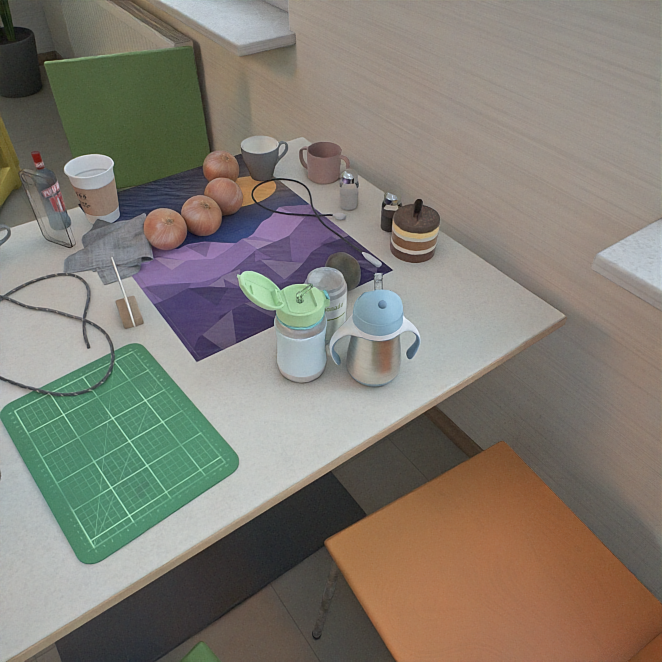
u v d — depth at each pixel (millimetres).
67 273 1036
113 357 888
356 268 970
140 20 2101
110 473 749
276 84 1693
